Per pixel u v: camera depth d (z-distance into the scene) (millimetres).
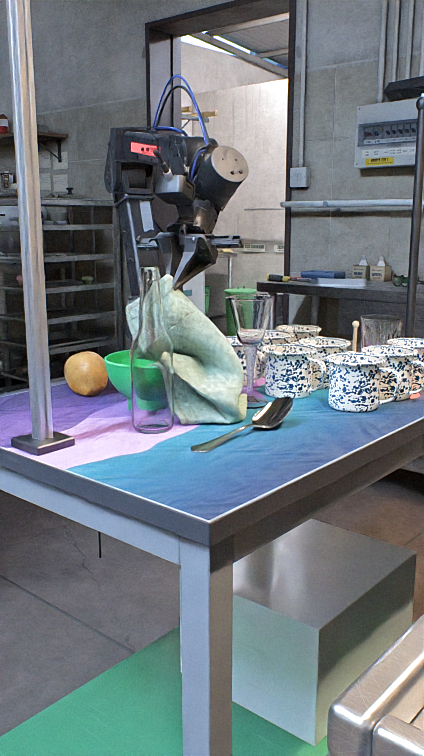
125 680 1378
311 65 3172
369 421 1042
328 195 3220
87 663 1810
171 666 1421
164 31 3809
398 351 1205
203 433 985
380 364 1075
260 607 1230
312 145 3231
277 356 1158
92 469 844
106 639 1914
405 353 1196
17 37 808
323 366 1144
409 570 1410
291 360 1152
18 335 5036
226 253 6642
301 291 2869
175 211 4090
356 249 3173
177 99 3975
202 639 746
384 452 973
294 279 2972
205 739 770
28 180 845
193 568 736
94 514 832
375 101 2998
